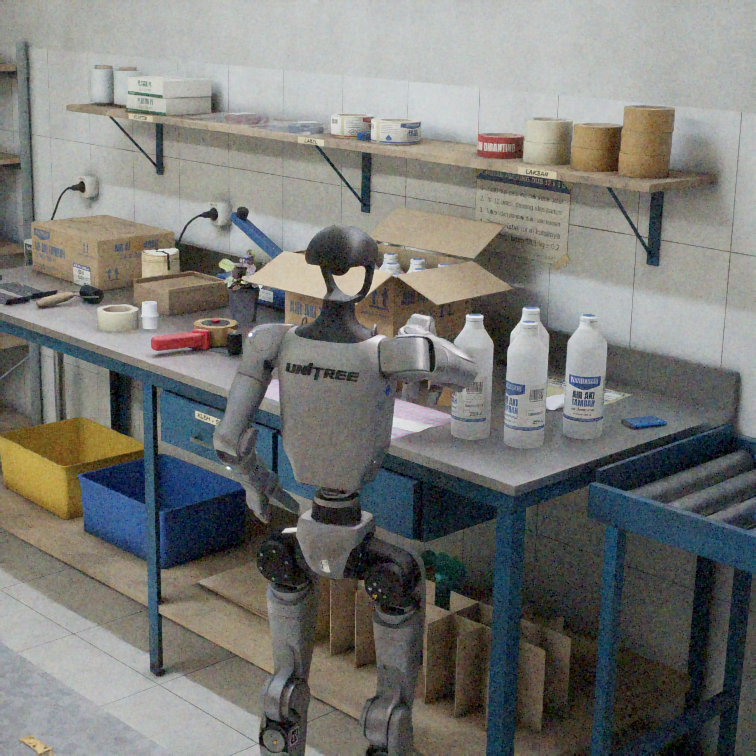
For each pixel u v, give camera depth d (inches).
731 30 120.62
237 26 166.39
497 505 109.38
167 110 165.22
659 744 120.74
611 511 110.19
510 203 141.25
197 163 176.17
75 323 153.26
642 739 120.12
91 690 145.38
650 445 118.35
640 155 120.92
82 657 152.35
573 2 131.78
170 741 136.05
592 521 140.74
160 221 183.74
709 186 124.79
